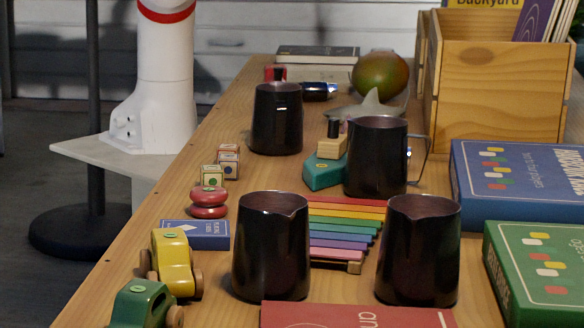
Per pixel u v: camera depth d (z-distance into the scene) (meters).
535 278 1.045
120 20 5.250
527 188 1.309
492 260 1.144
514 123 1.578
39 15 5.360
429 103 1.683
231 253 1.270
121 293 1.007
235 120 1.916
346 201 1.385
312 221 1.313
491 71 1.561
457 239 1.078
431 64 1.709
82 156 1.990
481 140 1.533
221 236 1.273
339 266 1.221
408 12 4.852
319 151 1.553
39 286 3.081
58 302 2.965
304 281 1.118
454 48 1.564
